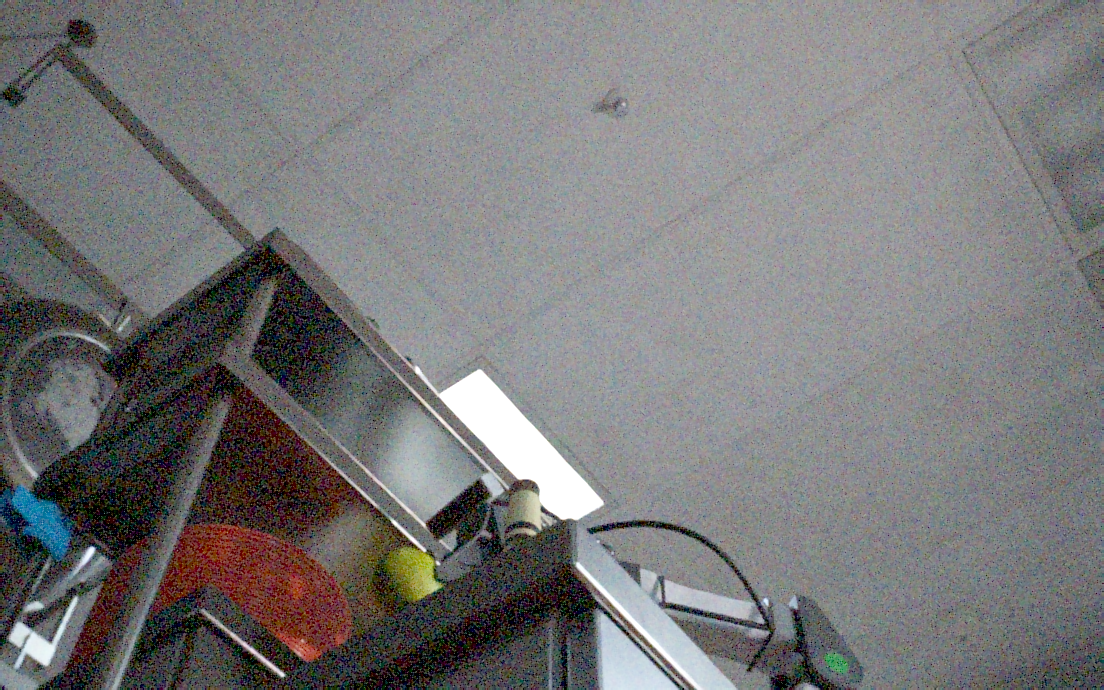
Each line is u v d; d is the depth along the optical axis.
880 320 2.708
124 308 2.016
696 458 2.925
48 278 2.625
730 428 2.875
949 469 2.953
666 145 2.465
